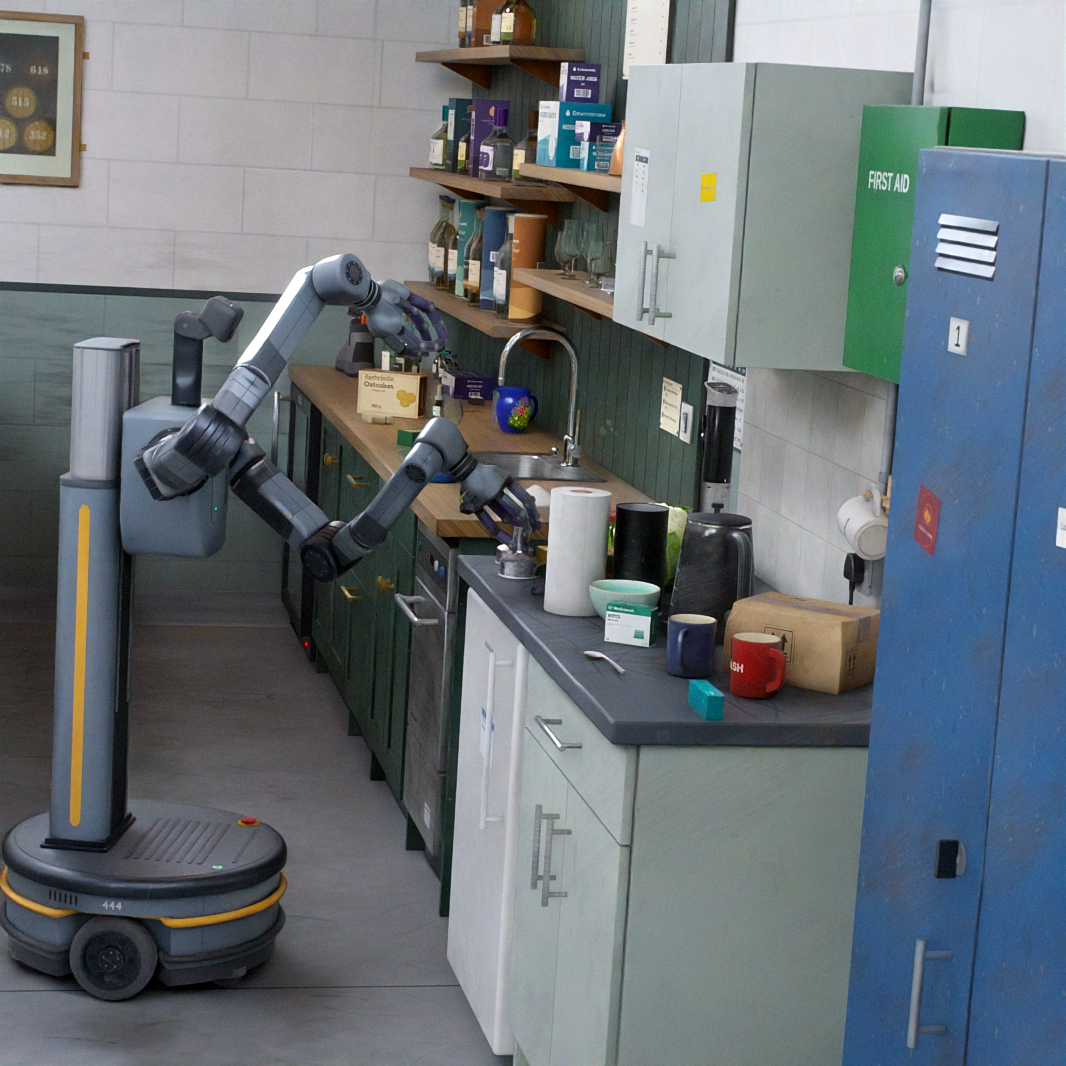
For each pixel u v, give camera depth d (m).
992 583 2.786
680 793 3.887
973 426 2.853
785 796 3.923
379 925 5.598
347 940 5.484
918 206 3.045
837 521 4.328
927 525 2.986
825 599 4.710
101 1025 4.898
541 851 4.451
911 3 4.370
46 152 8.261
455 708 5.603
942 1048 2.897
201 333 5.038
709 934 3.938
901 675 3.061
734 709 3.961
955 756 2.881
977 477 2.837
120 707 5.205
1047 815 2.624
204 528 5.027
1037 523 2.669
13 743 6.947
